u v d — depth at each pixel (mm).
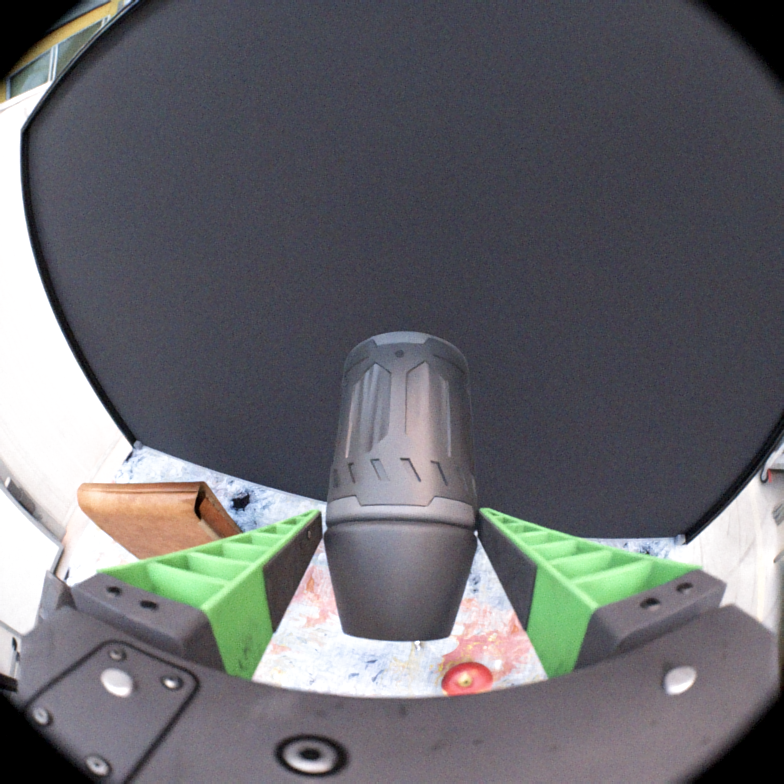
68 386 1356
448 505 144
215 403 535
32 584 785
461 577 138
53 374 1237
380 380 176
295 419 505
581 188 221
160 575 69
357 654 451
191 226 322
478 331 339
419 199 265
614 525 519
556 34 132
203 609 54
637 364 311
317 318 374
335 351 399
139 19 102
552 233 255
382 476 149
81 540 551
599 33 113
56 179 276
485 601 507
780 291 180
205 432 612
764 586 713
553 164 216
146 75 182
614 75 140
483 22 142
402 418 161
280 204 291
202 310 403
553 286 287
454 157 234
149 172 277
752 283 198
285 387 462
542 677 387
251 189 284
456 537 138
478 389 388
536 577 85
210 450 657
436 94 200
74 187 290
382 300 341
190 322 423
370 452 155
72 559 506
